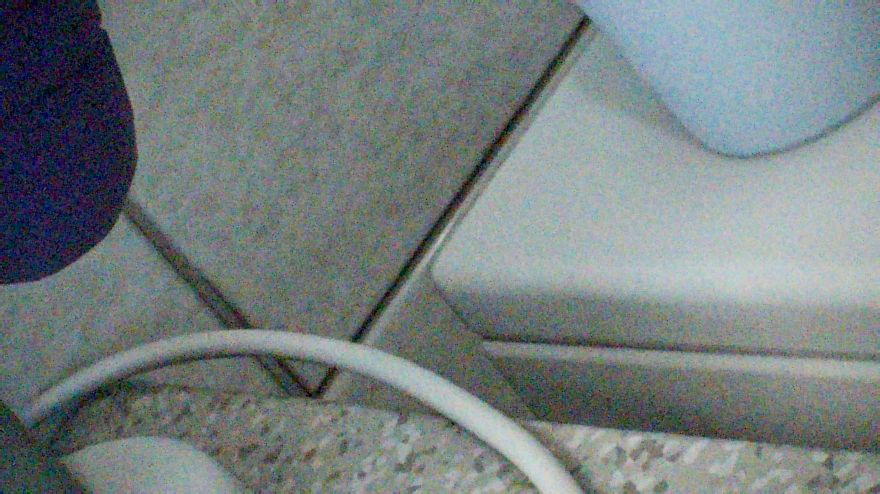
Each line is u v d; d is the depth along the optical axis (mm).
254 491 389
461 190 524
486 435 352
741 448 321
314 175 494
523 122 535
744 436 408
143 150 466
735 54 371
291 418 399
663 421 421
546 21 538
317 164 495
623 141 421
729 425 408
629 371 413
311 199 494
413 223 512
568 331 415
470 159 523
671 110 399
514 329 426
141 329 466
